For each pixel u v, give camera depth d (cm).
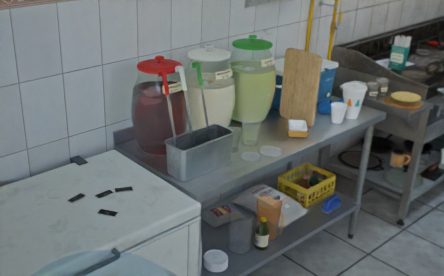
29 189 202.5
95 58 223.1
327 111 277.8
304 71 252.8
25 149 216.6
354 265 288.2
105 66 227.7
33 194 199.0
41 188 203.1
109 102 235.7
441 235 312.9
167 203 191.7
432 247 302.2
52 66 211.4
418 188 326.0
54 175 212.8
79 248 167.3
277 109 281.4
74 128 228.4
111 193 198.9
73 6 208.4
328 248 302.6
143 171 214.9
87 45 218.5
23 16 196.7
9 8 192.4
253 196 292.3
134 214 185.2
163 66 218.4
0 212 187.6
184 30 249.4
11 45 197.5
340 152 374.2
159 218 182.6
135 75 239.9
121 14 223.9
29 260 161.9
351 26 338.3
